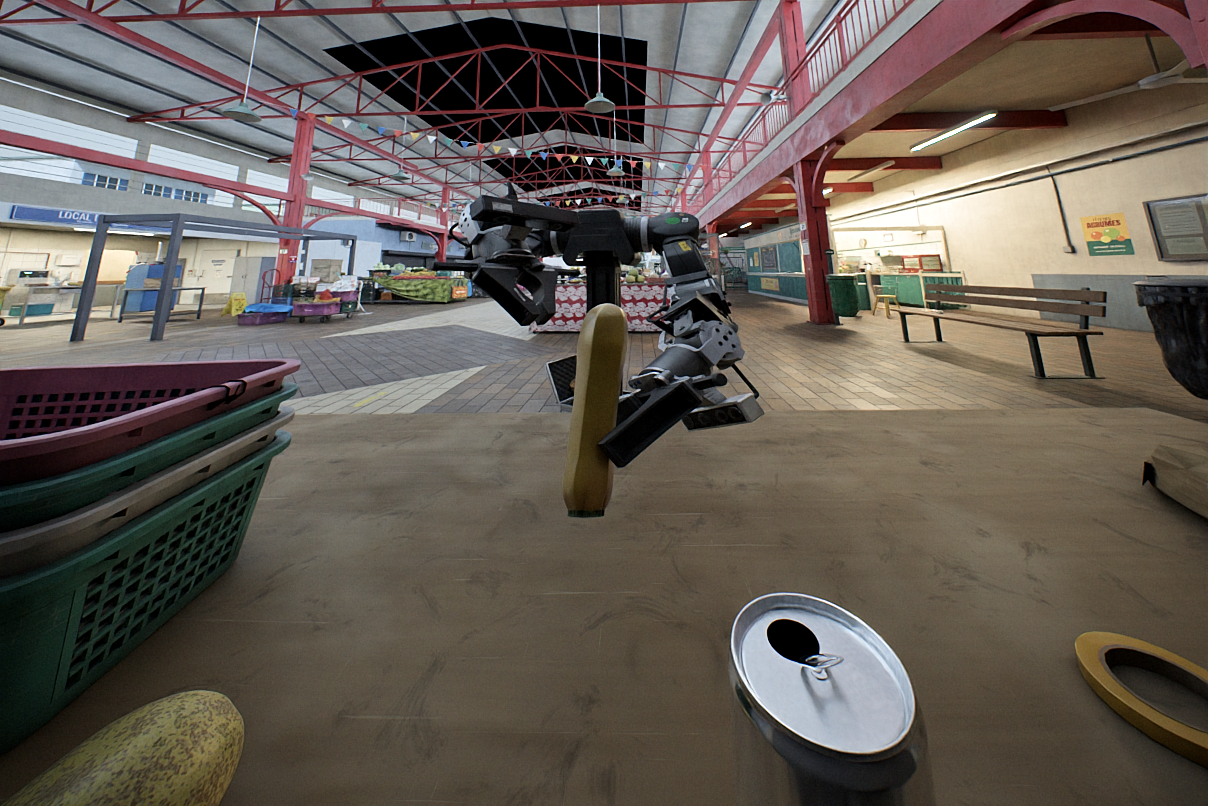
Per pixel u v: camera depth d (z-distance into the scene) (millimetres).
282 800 191
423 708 231
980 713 225
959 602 299
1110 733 214
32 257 9382
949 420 653
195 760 171
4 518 211
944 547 358
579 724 222
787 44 6719
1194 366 1926
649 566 340
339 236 8375
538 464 522
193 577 306
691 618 288
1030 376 2955
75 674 251
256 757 209
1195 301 1913
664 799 190
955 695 234
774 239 11290
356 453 562
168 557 283
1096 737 213
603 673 250
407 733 219
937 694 235
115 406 384
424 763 205
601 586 319
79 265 10167
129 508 255
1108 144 5007
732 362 446
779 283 11028
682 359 397
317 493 460
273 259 12039
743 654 140
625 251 804
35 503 217
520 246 459
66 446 221
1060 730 216
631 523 398
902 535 375
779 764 113
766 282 12120
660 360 399
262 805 190
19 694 213
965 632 275
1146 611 289
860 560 343
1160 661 245
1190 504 392
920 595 306
